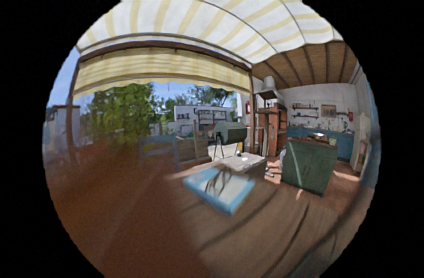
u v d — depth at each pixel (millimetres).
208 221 175
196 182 294
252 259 77
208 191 249
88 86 356
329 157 625
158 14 256
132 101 816
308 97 2240
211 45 985
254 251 92
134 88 774
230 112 5581
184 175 388
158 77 846
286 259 51
